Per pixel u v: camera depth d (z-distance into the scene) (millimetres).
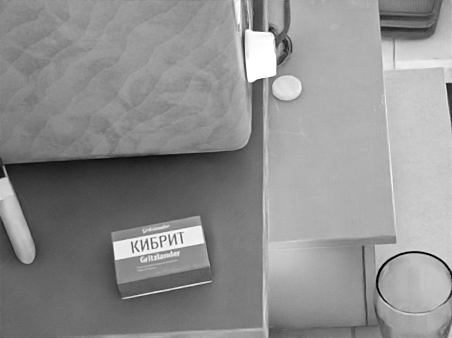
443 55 1953
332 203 1223
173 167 801
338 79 1327
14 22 705
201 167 799
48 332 731
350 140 1272
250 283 738
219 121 763
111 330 728
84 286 750
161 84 740
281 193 1238
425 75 1530
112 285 748
